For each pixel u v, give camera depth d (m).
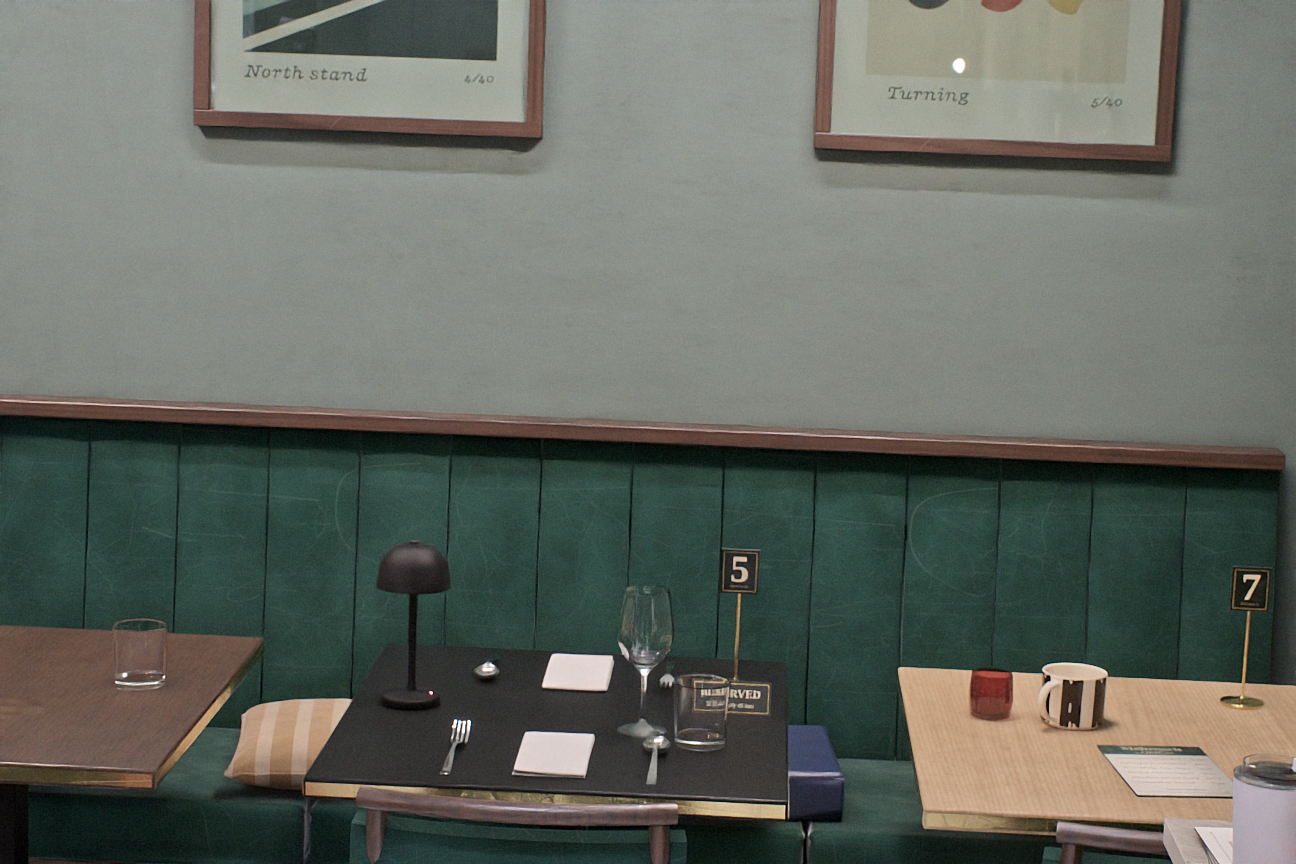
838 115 4.524
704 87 4.543
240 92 4.572
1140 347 4.575
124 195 4.626
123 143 4.612
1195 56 4.490
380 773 3.480
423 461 4.630
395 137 4.585
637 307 4.611
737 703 3.838
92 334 4.670
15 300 4.667
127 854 4.249
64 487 4.659
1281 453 4.528
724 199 4.572
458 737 3.663
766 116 4.545
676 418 4.639
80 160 4.621
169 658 4.042
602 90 4.553
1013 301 4.574
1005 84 4.501
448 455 4.630
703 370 4.623
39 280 4.659
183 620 4.661
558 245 4.600
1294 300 4.548
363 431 4.636
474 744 3.631
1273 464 4.524
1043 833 3.411
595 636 4.621
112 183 4.624
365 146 4.590
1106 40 4.480
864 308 4.590
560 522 4.619
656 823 3.061
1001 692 4.015
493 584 4.624
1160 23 4.471
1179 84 4.499
